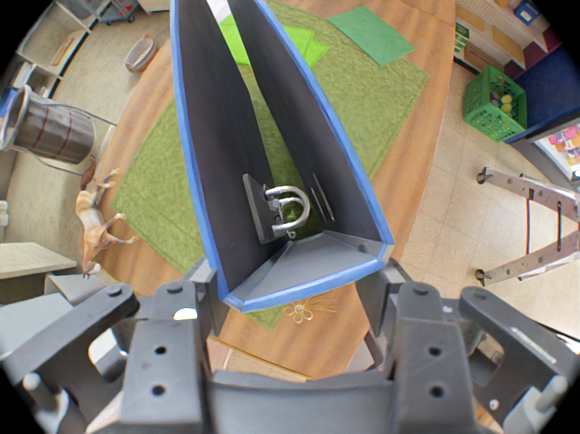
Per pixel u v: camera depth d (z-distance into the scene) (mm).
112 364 51
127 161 422
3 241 1536
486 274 1141
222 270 82
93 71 1455
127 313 55
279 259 188
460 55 1173
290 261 153
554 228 1193
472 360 53
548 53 595
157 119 420
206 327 69
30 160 1499
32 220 1474
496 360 1101
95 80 1447
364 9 396
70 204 1429
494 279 1088
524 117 947
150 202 412
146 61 1330
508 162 1239
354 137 392
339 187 114
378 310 74
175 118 412
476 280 1245
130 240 408
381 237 79
